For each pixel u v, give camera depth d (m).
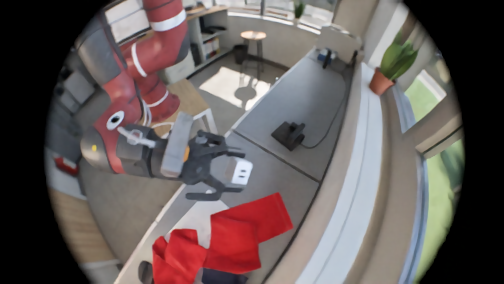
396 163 0.254
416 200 0.133
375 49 0.468
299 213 0.431
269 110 0.628
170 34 0.271
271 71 2.080
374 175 0.261
